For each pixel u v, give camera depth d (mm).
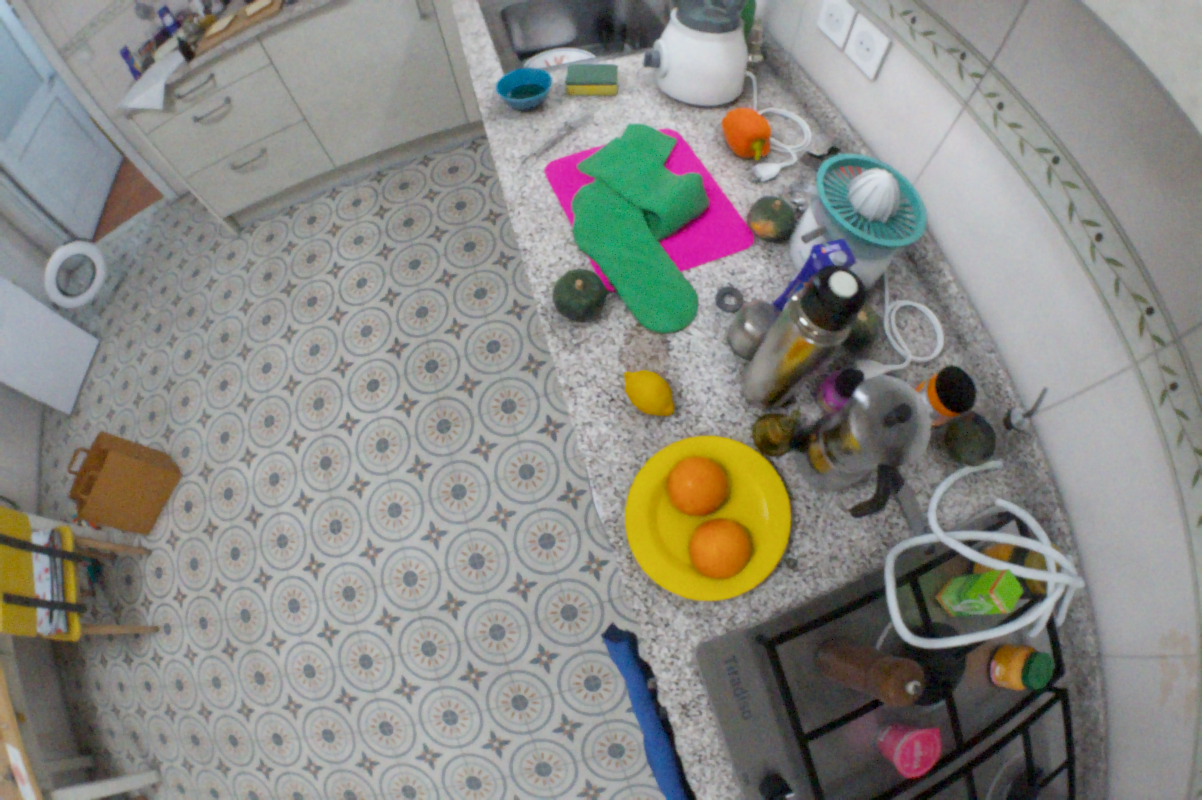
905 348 633
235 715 1207
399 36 1368
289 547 1420
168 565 1379
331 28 1231
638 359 650
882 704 449
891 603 479
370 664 1300
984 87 452
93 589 1317
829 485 560
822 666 490
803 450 573
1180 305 286
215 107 1272
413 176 1935
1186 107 88
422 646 1324
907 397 446
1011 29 366
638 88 840
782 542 551
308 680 1272
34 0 527
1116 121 291
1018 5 334
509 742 1227
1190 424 294
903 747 409
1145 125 255
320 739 1204
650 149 752
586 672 1302
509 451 1528
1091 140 336
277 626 1329
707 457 591
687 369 644
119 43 1083
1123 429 400
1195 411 285
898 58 570
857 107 708
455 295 1722
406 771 1184
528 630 1345
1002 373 583
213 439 1548
